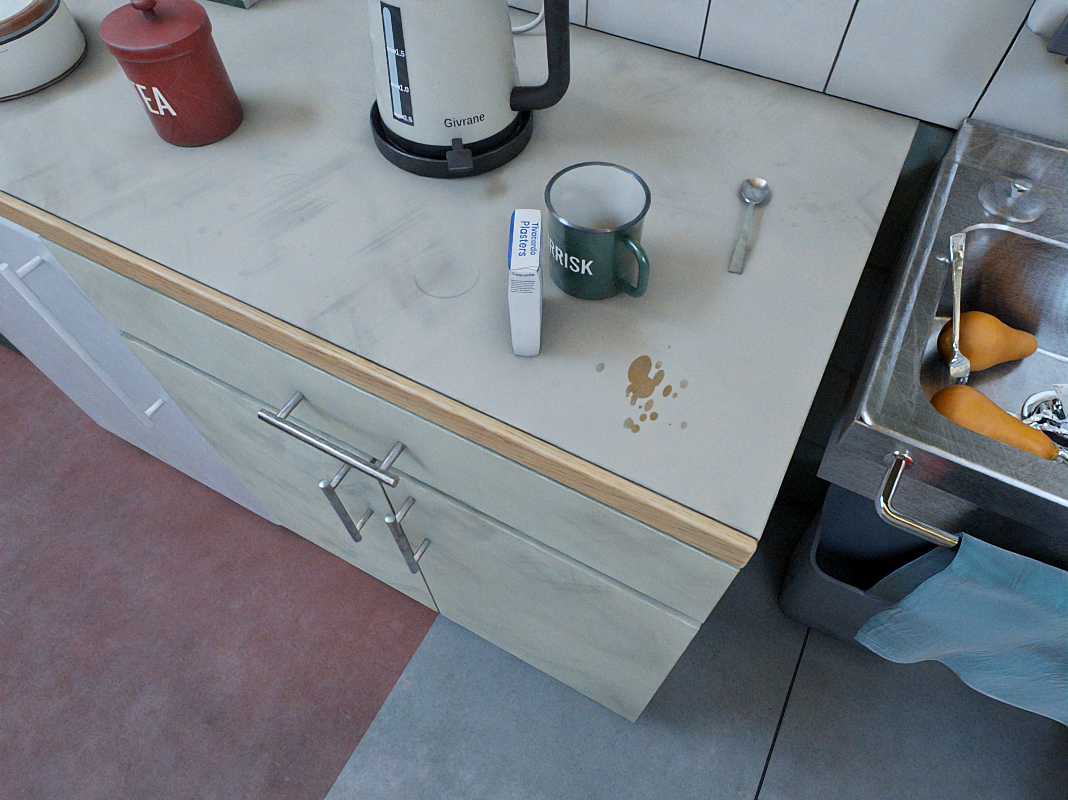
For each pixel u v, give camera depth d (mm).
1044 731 1246
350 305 621
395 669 1303
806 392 569
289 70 833
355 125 772
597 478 525
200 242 667
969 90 730
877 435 587
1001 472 556
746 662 1311
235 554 1431
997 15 670
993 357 733
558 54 643
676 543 542
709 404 562
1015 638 606
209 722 1252
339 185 714
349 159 738
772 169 730
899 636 683
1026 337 761
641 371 580
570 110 788
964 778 1204
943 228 719
